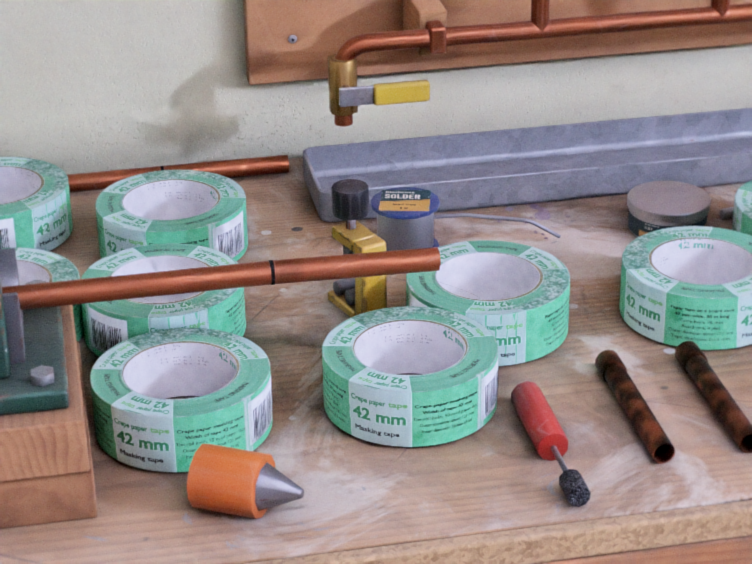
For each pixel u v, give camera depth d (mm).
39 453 1134
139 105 1628
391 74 1661
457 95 1683
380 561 1132
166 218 1541
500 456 1227
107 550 1139
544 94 1700
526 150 1663
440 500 1182
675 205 1505
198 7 1598
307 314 1409
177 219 1459
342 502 1182
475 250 1400
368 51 1534
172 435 1197
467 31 1542
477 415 1245
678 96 1727
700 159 1590
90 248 1516
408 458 1227
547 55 1659
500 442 1243
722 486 1192
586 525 1156
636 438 1245
